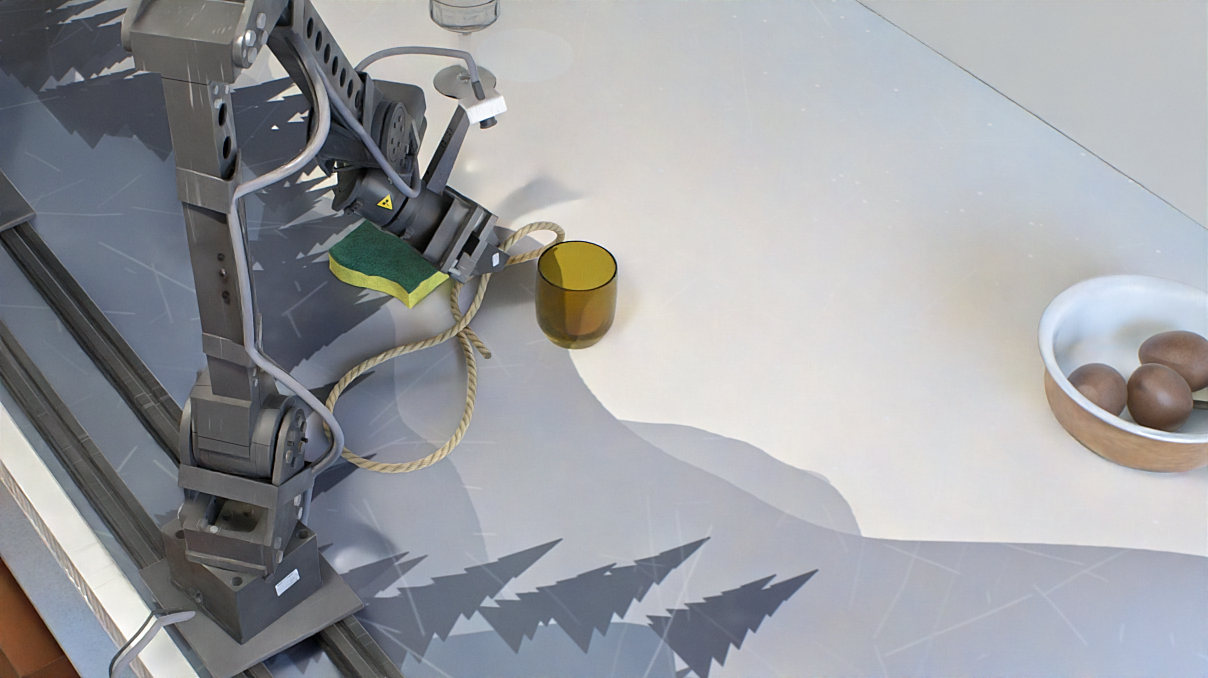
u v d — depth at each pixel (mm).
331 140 1505
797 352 1721
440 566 1535
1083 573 1522
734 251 1829
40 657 2537
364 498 1592
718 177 1917
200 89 1122
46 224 1871
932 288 1787
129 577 1529
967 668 1452
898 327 1746
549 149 1954
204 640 1434
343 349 1729
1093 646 1466
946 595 1506
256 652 1426
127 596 1518
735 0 2169
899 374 1698
